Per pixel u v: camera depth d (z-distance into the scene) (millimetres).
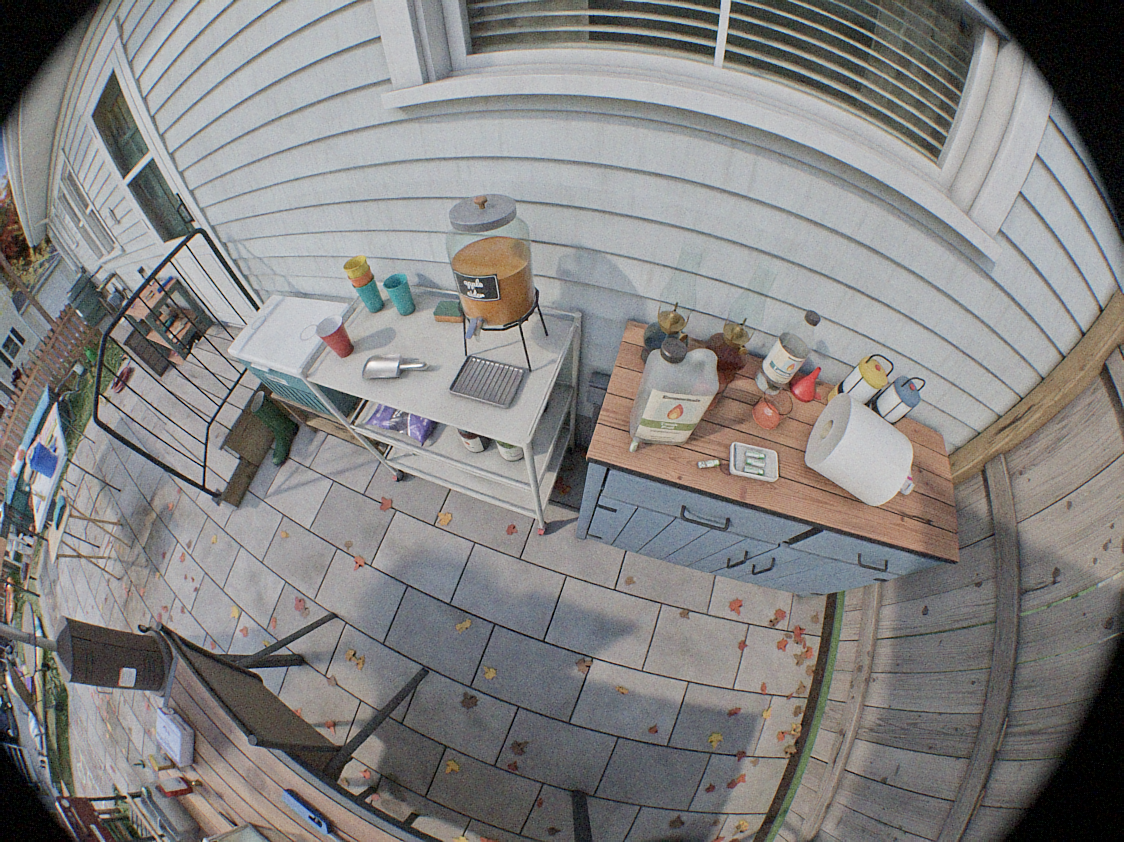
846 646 1092
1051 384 283
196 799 401
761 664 1212
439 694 1256
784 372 737
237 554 1567
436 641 1371
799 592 1195
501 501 1461
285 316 1278
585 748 1122
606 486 871
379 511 1671
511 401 898
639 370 875
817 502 677
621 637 1346
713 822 859
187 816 332
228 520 1663
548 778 1060
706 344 908
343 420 1220
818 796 675
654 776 1027
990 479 556
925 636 669
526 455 861
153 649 1114
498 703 1236
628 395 841
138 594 1380
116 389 2362
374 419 1256
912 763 399
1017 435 439
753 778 943
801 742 1007
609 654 1315
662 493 794
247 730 468
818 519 658
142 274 1615
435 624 1408
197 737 537
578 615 1405
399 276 1011
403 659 1330
